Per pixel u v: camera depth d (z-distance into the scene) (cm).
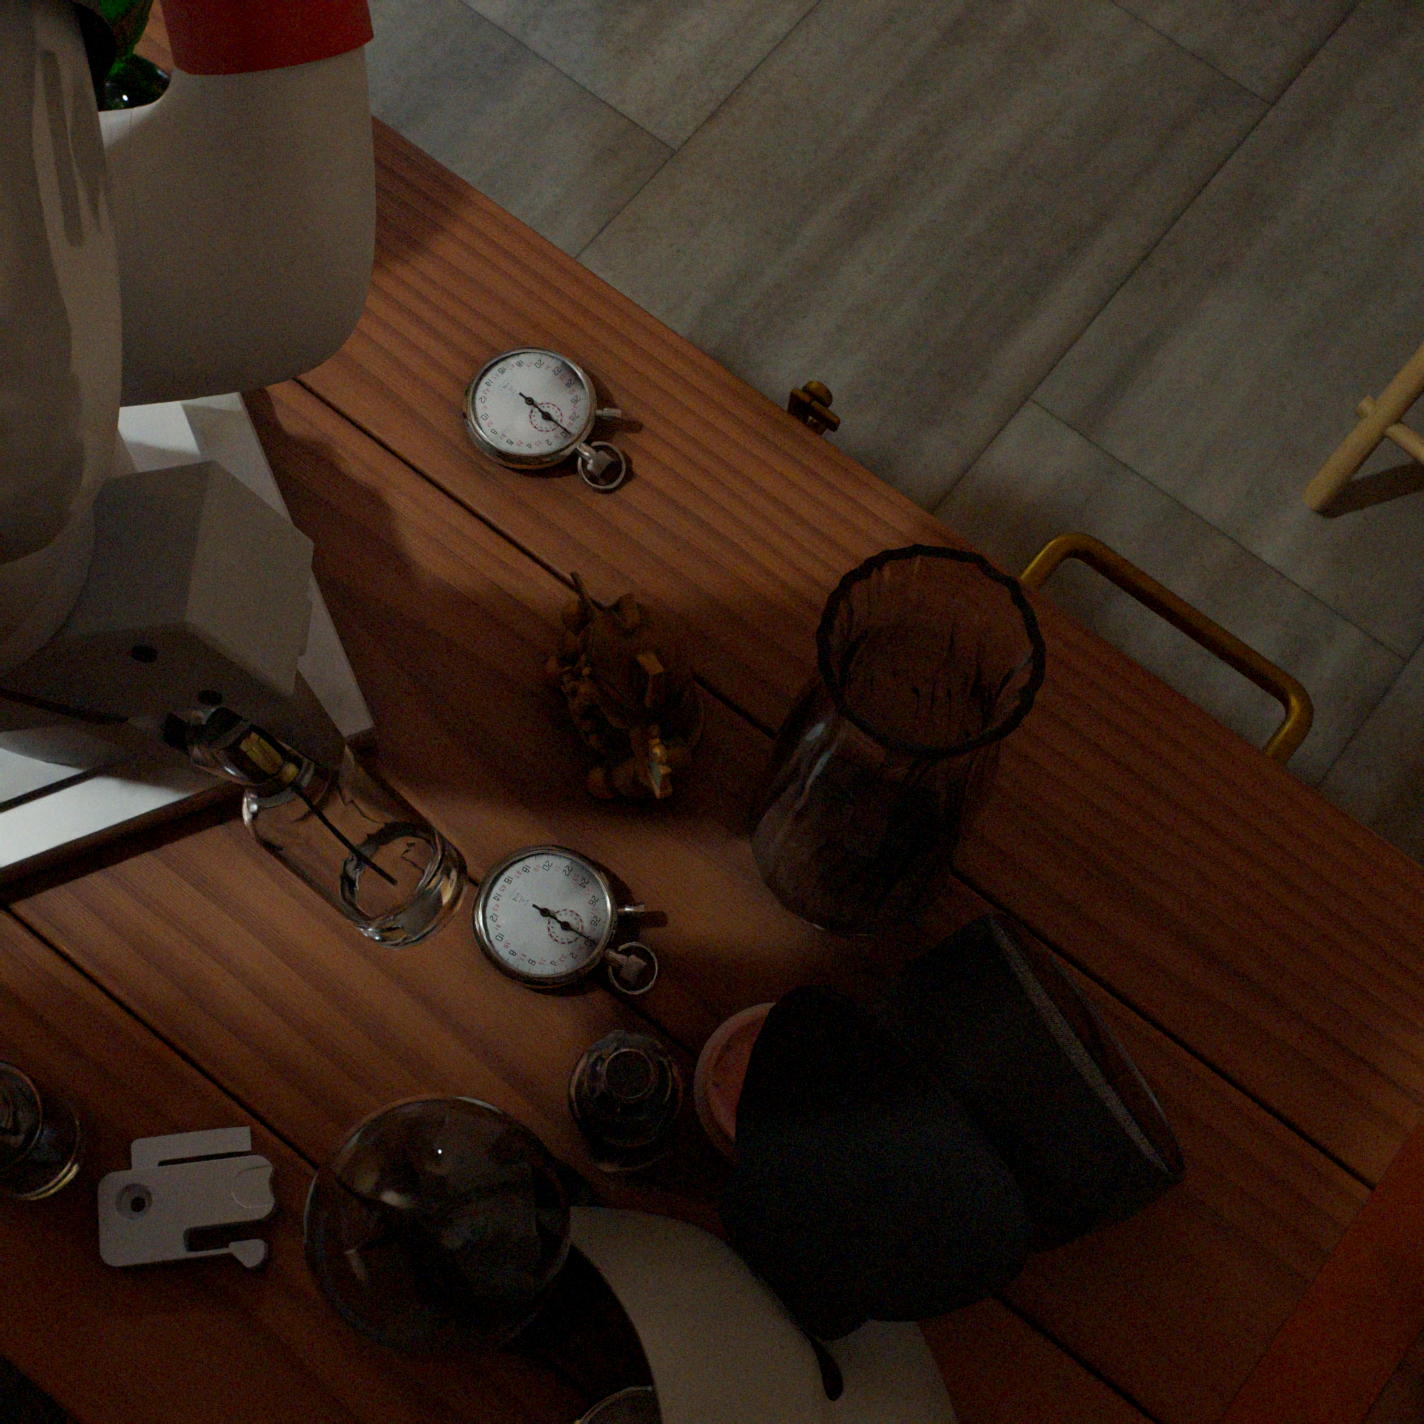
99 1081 77.4
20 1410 120.7
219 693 52.2
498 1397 74.3
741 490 86.1
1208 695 137.6
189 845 80.4
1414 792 136.0
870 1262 67.1
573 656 81.4
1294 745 84.5
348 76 55.5
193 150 54.9
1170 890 81.3
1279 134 152.0
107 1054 77.7
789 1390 66.3
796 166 149.6
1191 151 151.2
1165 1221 77.2
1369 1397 75.4
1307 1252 77.0
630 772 79.4
